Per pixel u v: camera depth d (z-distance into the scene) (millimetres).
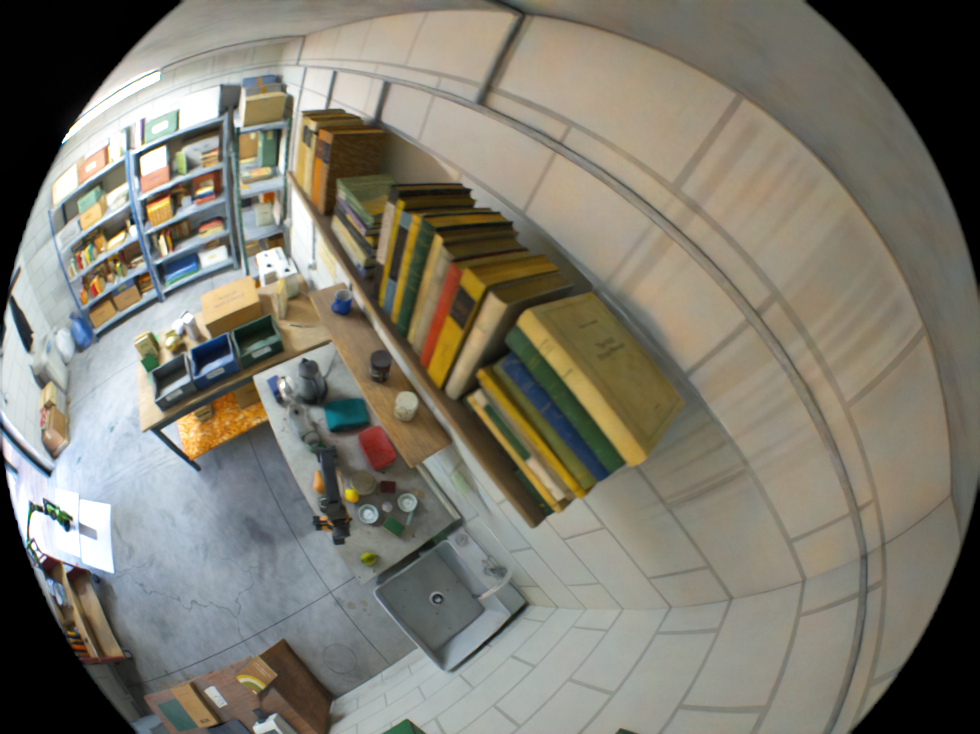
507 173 562
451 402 583
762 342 357
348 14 424
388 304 621
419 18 430
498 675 902
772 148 213
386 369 1158
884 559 148
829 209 189
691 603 628
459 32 410
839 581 242
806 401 307
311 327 1827
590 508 798
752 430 412
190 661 769
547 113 433
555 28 300
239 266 2787
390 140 762
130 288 1570
